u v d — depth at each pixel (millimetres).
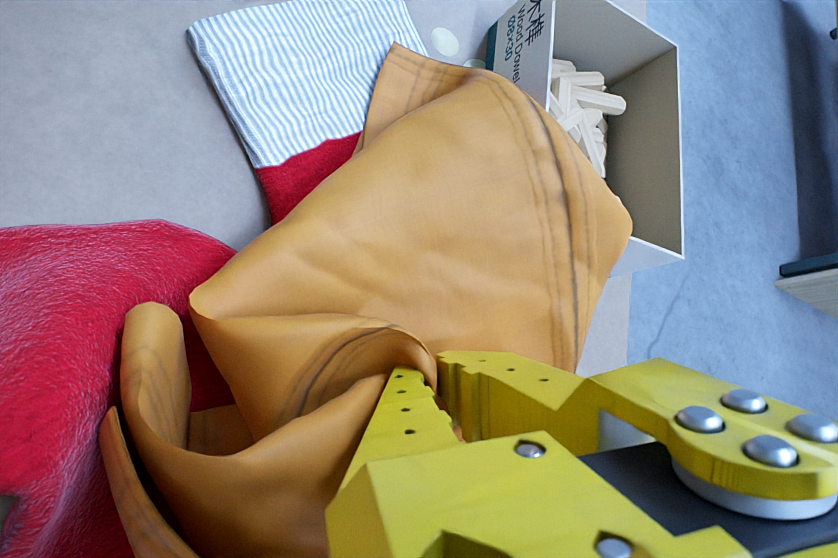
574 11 208
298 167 162
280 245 133
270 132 160
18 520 88
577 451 95
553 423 101
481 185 152
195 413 133
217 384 140
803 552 61
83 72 145
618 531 59
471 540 59
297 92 166
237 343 115
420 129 152
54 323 100
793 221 1917
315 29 175
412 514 64
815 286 1712
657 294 1473
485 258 157
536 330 169
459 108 156
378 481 70
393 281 148
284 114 163
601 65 234
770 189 1880
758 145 1900
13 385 88
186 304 135
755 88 1976
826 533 63
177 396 118
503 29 212
